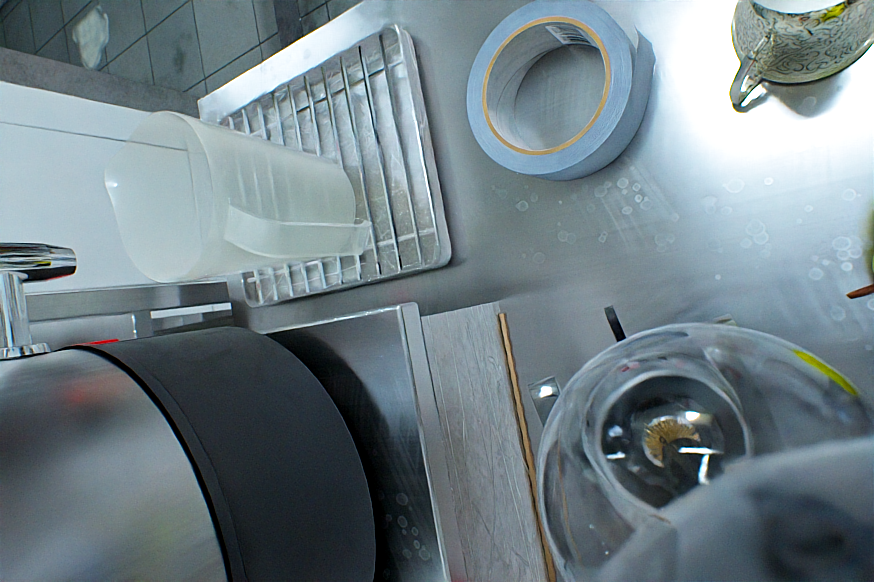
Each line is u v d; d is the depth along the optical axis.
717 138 0.332
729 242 0.331
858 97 0.295
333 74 0.489
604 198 0.370
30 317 0.476
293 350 0.361
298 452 0.283
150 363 0.279
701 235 0.339
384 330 0.319
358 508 0.300
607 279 0.372
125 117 1.120
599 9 0.322
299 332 0.357
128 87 1.137
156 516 0.218
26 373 0.244
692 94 0.338
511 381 0.411
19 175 0.942
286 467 0.273
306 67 0.513
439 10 0.432
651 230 0.355
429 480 0.307
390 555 0.325
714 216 0.335
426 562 0.311
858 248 0.298
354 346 0.332
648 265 0.357
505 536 0.362
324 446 0.297
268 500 0.257
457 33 0.425
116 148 1.092
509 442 0.391
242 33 1.784
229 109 0.576
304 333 0.354
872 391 0.297
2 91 0.944
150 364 0.278
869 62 0.291
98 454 0.219
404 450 0.315
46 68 1.010
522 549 0.378
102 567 0.197
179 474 0.234
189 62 1.943
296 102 0.517
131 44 2.137
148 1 2.060
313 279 0.516
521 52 0.372
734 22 0.316
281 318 0.549
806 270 0.311
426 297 0.453
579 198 0.379
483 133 0.367
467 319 0.374
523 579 0.371
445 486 0.316
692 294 0.344
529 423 0.408
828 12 0.245
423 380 0.318
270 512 0.256
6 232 0.911
